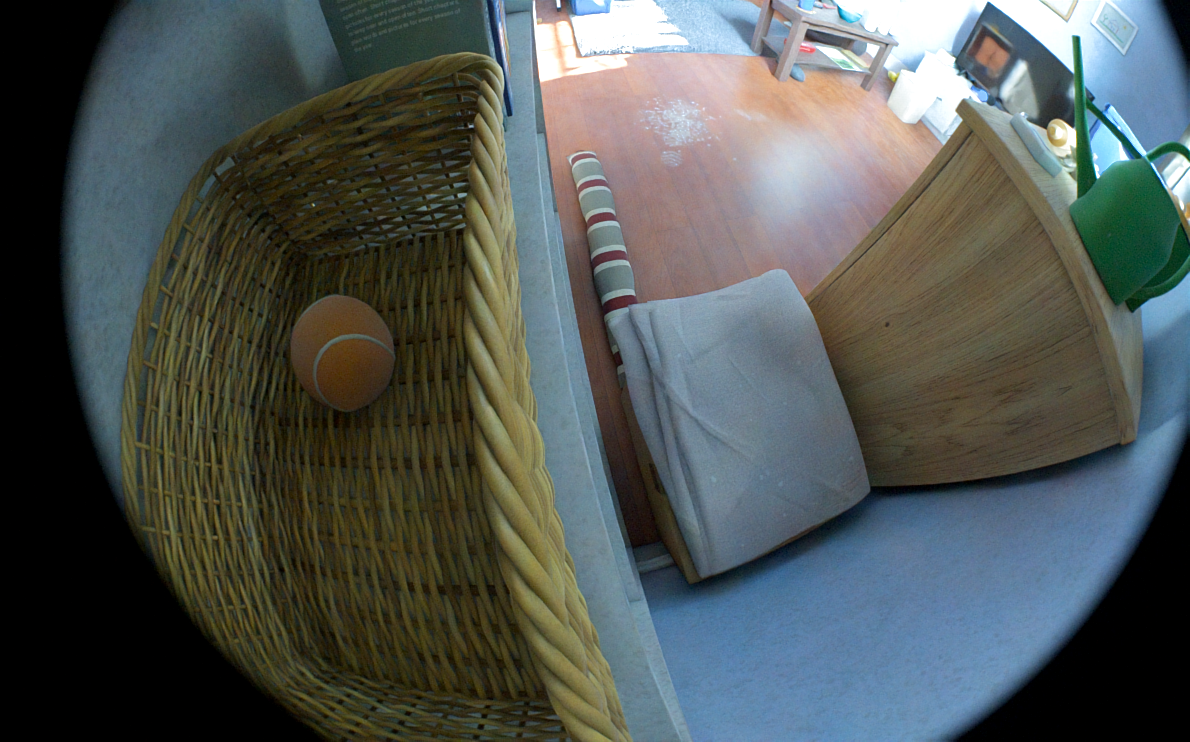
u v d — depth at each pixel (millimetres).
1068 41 652
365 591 89
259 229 152
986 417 245
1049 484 125
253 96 158
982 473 231
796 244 1092
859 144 1488
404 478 137
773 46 1703
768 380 492
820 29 1466
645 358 494
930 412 339
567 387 187
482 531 131
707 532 358
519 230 242
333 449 136
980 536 153
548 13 2038
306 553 88
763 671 136
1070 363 141
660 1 2262
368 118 147
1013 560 87
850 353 515
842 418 451
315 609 65
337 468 128
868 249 459
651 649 179
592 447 408
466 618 97
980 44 1245
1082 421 110
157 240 65
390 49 193
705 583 368
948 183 298
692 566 352
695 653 194
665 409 451
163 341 55
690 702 116
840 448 415
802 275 1026
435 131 169
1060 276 162
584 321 891
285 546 83
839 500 371
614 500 587
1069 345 146
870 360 466
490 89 123
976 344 273
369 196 186
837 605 195
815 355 510
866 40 1548
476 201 94
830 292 556
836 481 385
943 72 1507
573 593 83
